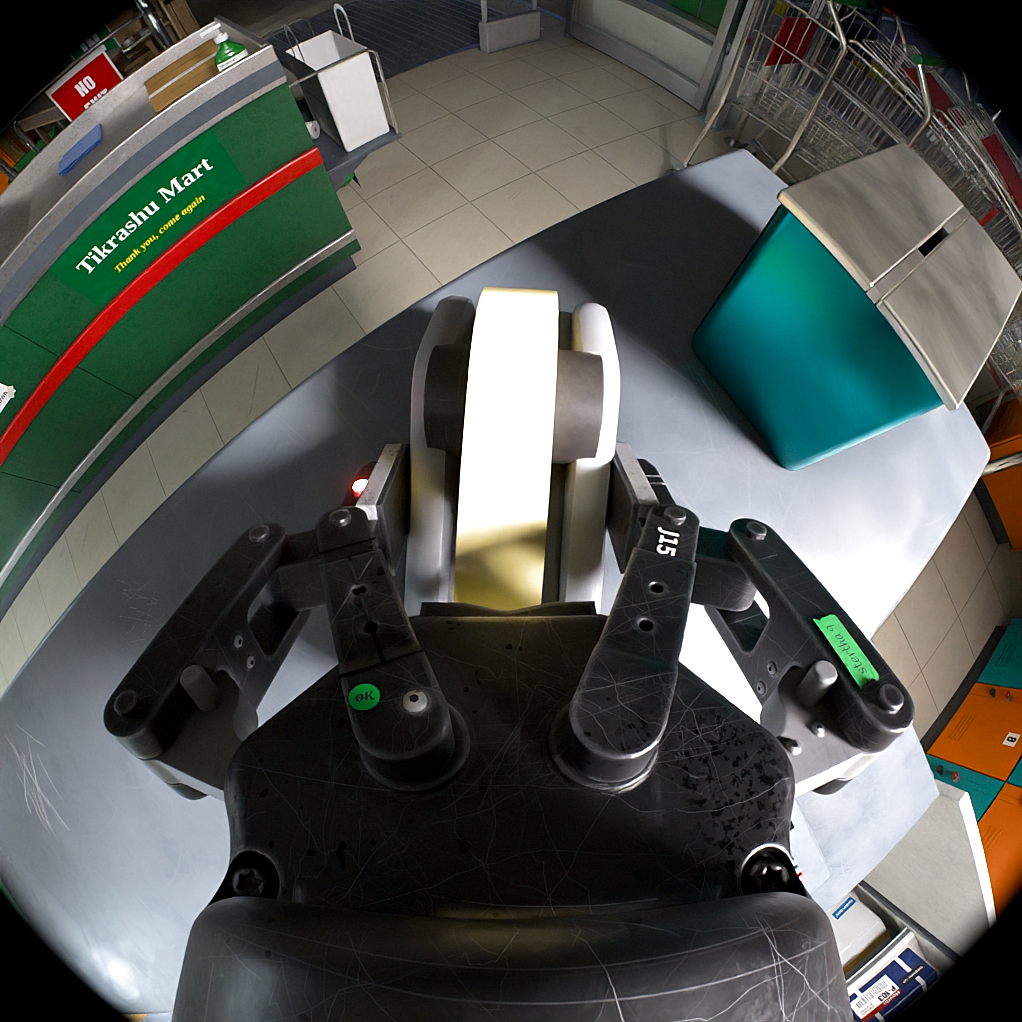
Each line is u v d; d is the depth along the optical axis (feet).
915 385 0.281
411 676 0.182
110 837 0.464
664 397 0.558
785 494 0.537
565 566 0.426
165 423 4.392
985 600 3.890
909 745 1.161
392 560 0.374
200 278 3.198
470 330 0.476
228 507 0.546
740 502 0.536
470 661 0.223
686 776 0.166
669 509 0.322
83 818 0.467
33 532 3.594
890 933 2.343
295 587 0.314
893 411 0.320
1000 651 3.361
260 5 6.538
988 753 2.549
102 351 2.942
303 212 3.374
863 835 1.112
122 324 2.914
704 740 0.180
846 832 1.121
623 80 5.204
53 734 0.491
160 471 4.305
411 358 0.571
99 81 2.785
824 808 1.144
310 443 0.556
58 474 3.468
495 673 0.216
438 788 0.165
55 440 3.147
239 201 2.774
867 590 0.514
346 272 4.561
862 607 0.511
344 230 3.895
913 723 3.713
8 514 3.126
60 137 1.923
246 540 0.299
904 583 0.514
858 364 0.330
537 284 0.585
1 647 3.979
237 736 0.196
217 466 0.555
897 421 0.325
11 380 2.279
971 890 1.020
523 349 0.317
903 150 0.298
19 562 3.695
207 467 0.555
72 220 1.805
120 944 0.418
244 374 4.448
